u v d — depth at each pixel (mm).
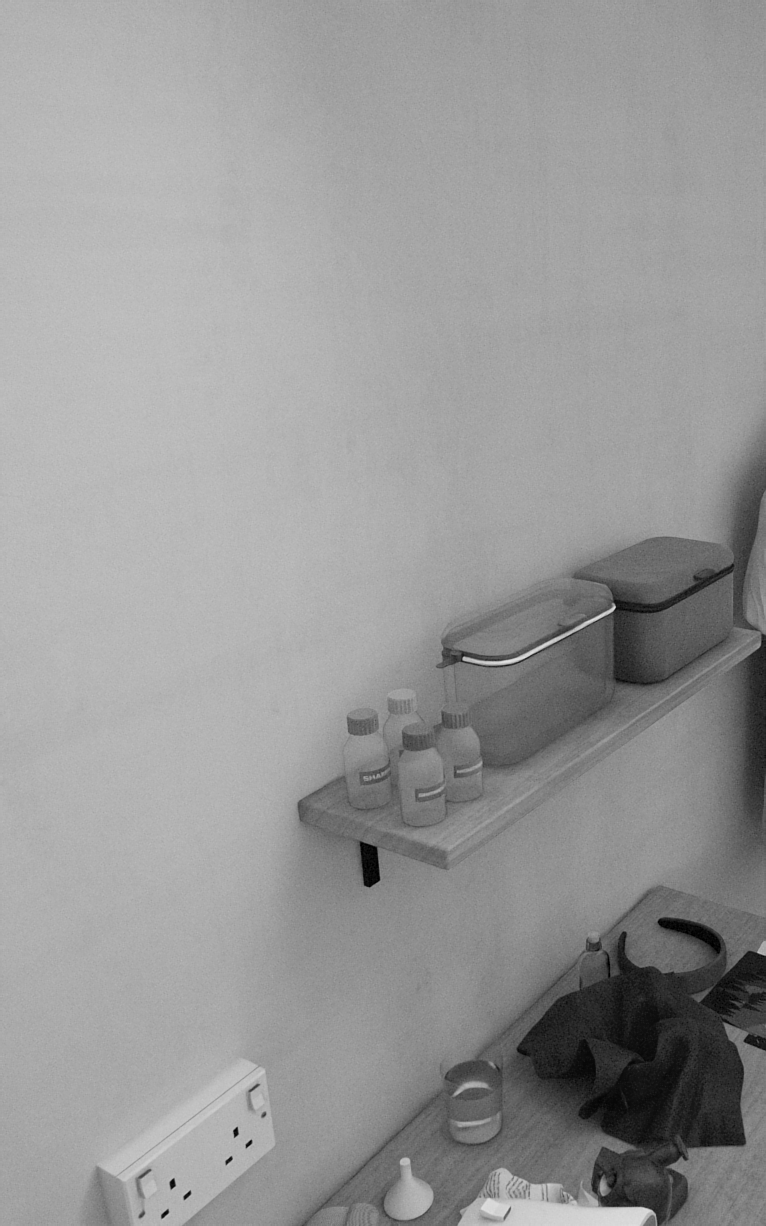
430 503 1159
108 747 880
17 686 808
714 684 1818
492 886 1365
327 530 1042
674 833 1777
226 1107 1000
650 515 1554
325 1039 1149
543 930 1483
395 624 1142
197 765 956
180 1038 987
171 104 840
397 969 1232
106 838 891
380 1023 1222
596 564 1363
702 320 1594
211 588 940
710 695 1812
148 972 946
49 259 779
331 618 1064
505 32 1145
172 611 911
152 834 928
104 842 890
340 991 1158
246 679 987
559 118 1242
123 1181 917
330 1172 1189
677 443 1588
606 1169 960
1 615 790
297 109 939
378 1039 1223
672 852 1782
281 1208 1132
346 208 1001
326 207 981
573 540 1399
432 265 1106
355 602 1088
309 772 1071
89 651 853
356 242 1017
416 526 1146
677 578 1321
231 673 972
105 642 863
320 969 1127
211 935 999
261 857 1035
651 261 1453
